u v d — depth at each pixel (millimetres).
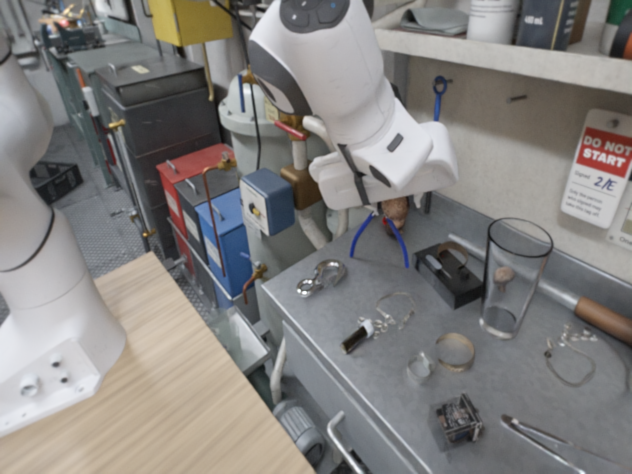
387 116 403
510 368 541
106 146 2946
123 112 1810
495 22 517
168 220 2080
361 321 619
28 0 3733
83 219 2756
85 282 581
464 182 751
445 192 797
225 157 1066
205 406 561
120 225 2666
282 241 1156
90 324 588
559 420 479
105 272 2258
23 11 3958
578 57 440
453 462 445
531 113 607
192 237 1818
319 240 903
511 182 672
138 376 608
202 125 2092
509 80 619
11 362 535
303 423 1218
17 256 488
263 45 396
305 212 917
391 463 504
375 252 766
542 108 592
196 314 710
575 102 553
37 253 499
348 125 394
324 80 346
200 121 2076
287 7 331
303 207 874
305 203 872
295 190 850
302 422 1221
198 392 580
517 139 639
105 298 756
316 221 1159
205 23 1602
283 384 1538
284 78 385
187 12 1540
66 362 569
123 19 3276
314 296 674
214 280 1662
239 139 1054
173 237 2197
